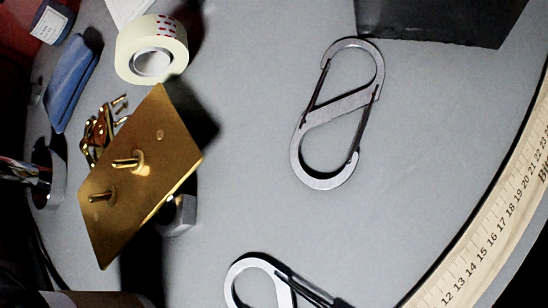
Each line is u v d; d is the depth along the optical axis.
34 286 0.237
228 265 0.169
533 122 0.113
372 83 0.154
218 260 0.172
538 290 0.584
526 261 0.636
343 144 0.159
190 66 0.205
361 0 0.129
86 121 0.235
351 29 0.169
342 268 0.148
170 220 0.186
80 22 0.294
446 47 0.145
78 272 0.217
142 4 0.236
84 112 0.247
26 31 0.309
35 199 0.231
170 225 0.169
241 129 0.182
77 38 0.250
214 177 0.182
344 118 0.161
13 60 0.303
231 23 0.200
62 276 0.226
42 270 0.234
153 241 0.191
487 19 0.110
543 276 0.586
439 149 0.140
